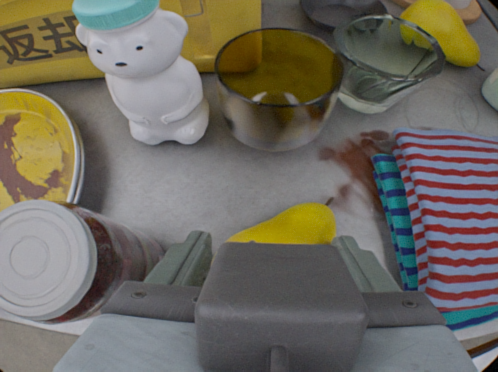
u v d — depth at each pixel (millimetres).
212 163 255
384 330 73
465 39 250
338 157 252
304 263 73
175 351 66
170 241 232
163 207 243
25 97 262
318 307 55
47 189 239
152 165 256
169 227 236
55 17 201
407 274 200
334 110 270
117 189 250
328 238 192
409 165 214
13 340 942
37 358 919
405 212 216
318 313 54
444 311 187
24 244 117
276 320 54
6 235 119
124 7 124
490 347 269
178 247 151
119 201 246
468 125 261
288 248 82
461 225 193
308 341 54
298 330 54
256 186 246
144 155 260
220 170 252
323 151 255
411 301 87
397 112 268
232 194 244
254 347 56
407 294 91
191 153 259
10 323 969
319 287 62
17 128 264
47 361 916
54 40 227
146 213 241
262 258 76
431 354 61
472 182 204
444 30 245
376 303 87
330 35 306
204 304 56
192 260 138
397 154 235
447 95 274
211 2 199
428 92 276
